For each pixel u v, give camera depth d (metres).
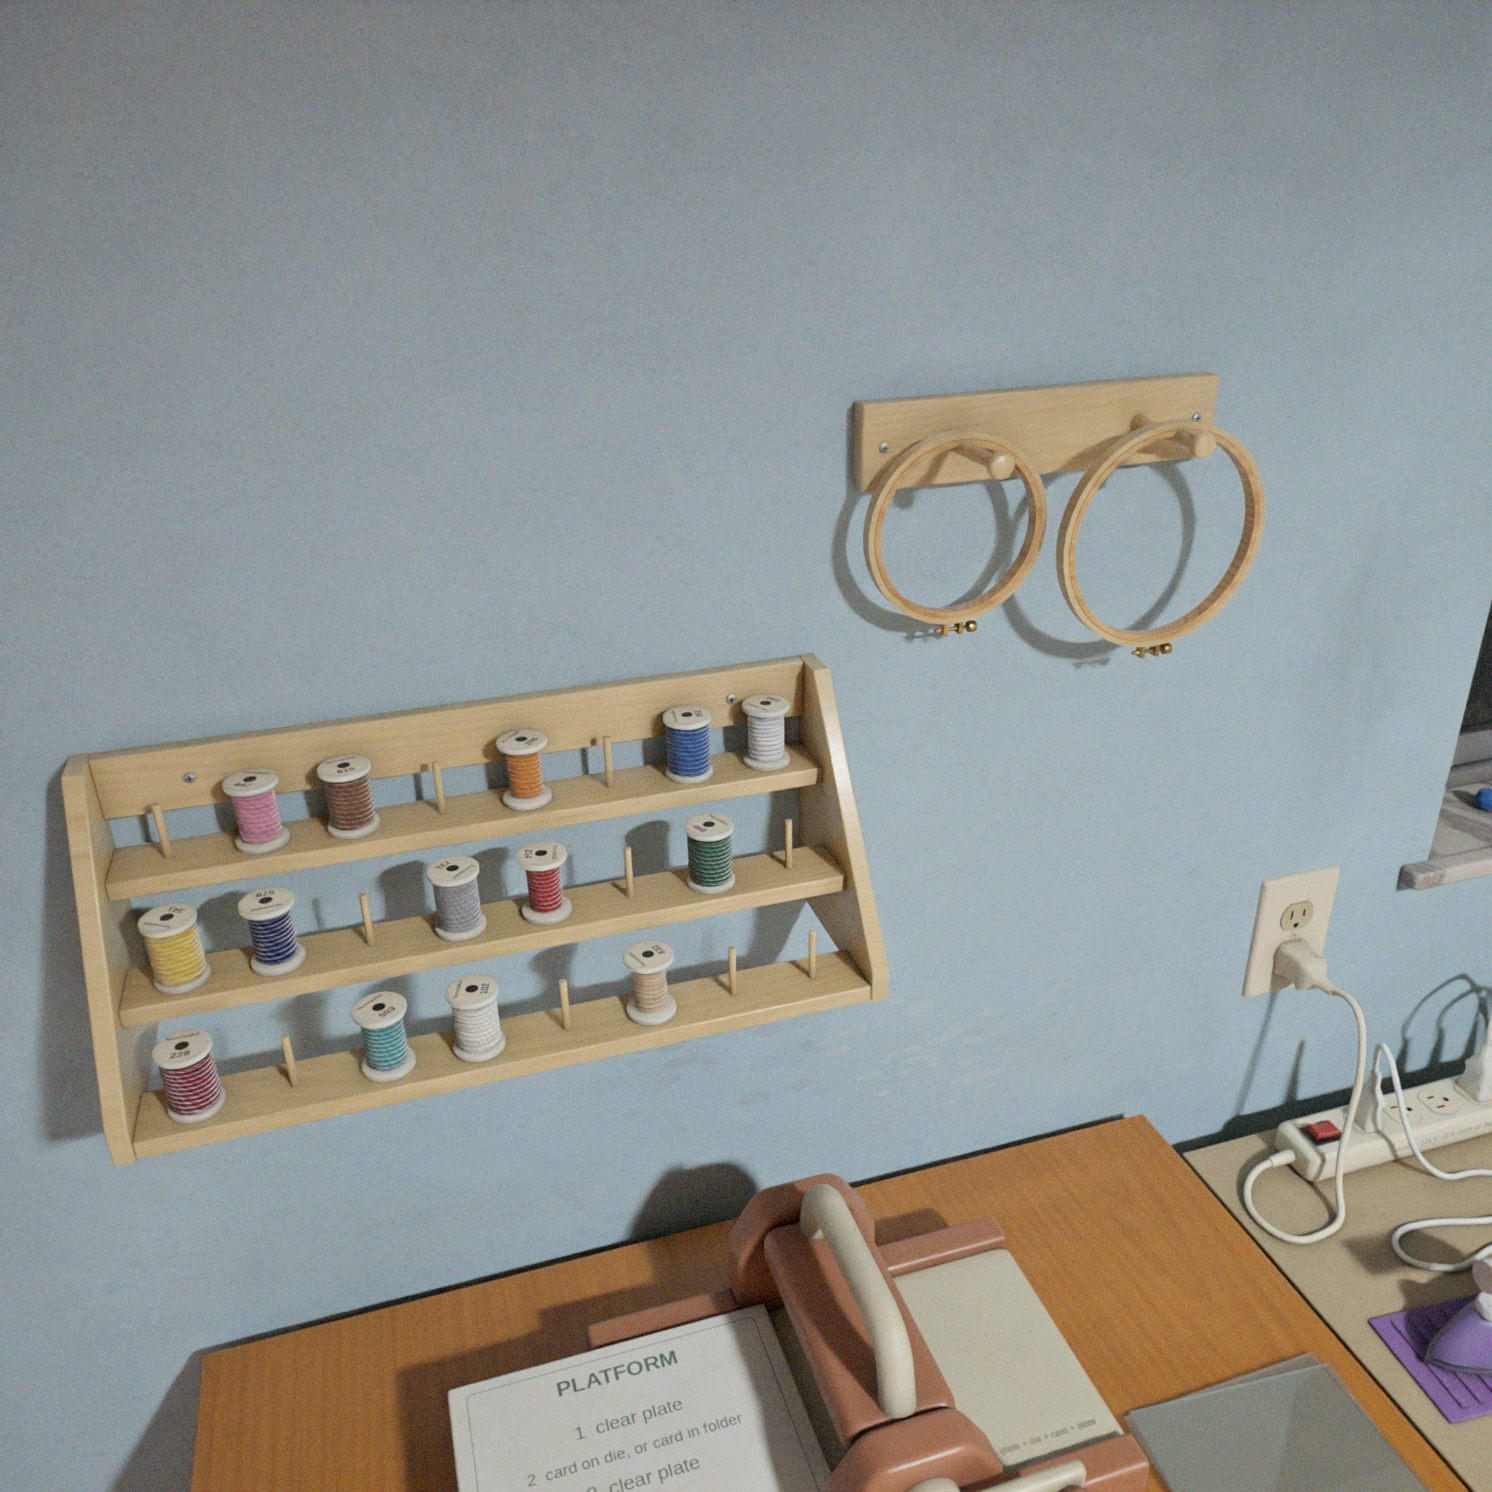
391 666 0.783
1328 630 0.997
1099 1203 1.042
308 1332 0.946
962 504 0.855
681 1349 0.855
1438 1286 1.009
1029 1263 0.989
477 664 0.799
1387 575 0.992
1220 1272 0.977
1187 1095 1.177
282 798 0.797
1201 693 0.985
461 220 0.692
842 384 0.795
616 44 0.679
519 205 0.697
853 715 0.898
